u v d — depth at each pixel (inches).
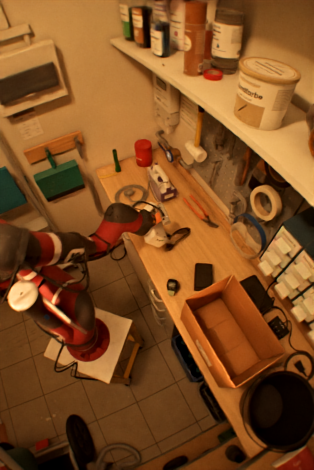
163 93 43.04
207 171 44.09
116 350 41.41
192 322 30.67
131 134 54.48
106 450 51.05
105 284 78.18
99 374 39.16
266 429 27.67
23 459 31.91
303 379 25.37
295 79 15.18
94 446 52.76
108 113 47.81
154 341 68.09
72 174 52.19
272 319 35.99
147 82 46.05
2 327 70.34
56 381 61.99
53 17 29.80
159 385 61.45
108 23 33.98
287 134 18.90
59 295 31.66
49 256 23.02
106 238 33.44
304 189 15.56
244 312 32.80
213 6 22.02
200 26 20.54
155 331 69.67
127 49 31.90
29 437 53.30
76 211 65.06
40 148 45.73
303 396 25.75
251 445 27.27
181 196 51.74
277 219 32.87
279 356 26.20
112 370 39.53
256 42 22.50
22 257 19.16
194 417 56.54
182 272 42.23
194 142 39.52
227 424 52.03
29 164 47.99
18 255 19.00
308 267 22.50
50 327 28.16
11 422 55.15
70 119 44.98
